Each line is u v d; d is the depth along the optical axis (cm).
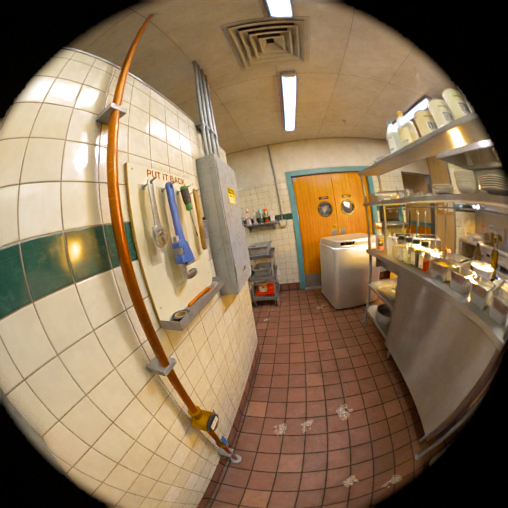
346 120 161.4
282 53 59.4
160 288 48.3
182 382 50.1
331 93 108.1
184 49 48.2
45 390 9.3
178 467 28.3
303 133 216.9
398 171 203.0
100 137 26.6
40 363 11.2
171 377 38.3
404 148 55.9
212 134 90.3
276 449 63.6
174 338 52.1
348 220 262.0
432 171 162.4
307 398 100.8
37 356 11.1
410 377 59.7
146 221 44.9
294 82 93.9
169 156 57.5
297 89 110.2
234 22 27.5
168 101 52.2
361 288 195.8
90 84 15.0
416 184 232.8
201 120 77.5
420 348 58.5
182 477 25.9
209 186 80.5
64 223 21.5
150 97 41.0
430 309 55.7
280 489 31.2
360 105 116.8
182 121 65.5
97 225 30.0
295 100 126.1
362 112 131.0
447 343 34.6
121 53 28.1
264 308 266.4
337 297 206.4
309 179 262.5
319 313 217.9
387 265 128.8
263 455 60.4
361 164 224.5
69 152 19.3
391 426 44.3
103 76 17.2
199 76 72.5
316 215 275.3
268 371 140.5
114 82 22.6
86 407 16.3
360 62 46.7
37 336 12.7
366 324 164.2
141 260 42.2
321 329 183.5
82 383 18.5
